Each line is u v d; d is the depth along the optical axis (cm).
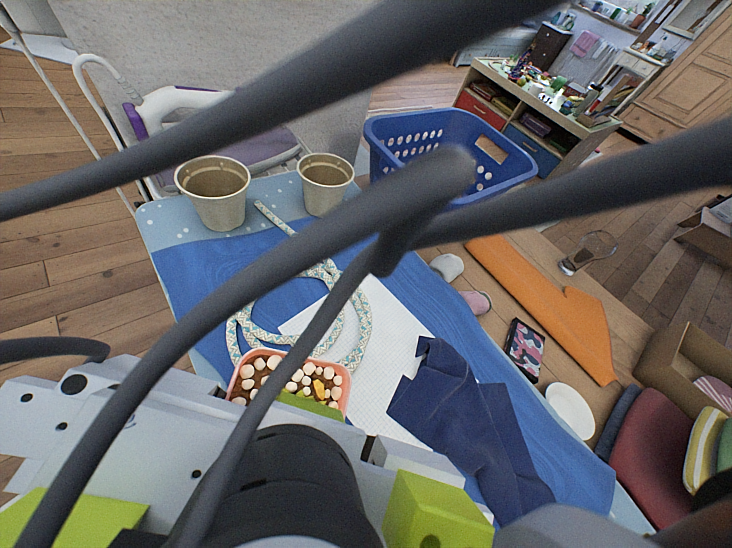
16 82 176.2
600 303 77.8
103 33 40.7
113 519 8.4
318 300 41.4
